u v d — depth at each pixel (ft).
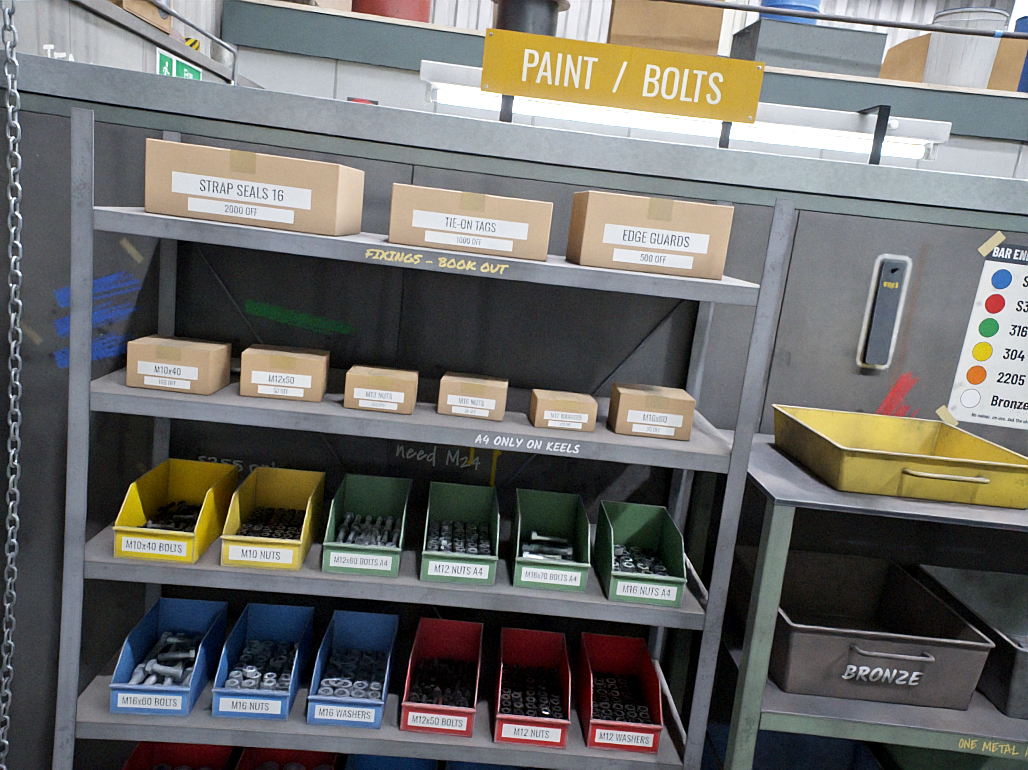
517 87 6.381
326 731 5.696
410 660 5.884
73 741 5.589
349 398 5.432
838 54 13.531
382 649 6.506
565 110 6.842
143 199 6.391
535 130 6.379
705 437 5.817
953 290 6.746
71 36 7.293
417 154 6.397
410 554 5.960
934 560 7.174
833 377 6.845
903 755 7.214
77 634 5.455
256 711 5.729
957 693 5.731
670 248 5.457
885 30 26.706
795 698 5.634
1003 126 13.423
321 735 5.657
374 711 5.745
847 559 6.894
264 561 5.484
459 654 6.524
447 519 6.308
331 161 6.385
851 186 6.547
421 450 6.830
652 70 6.395
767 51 13.425
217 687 5.692
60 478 6.770
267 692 5.693
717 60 6.400
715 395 6.838
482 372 6.732
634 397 5.568
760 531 7.074
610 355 6.744
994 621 6.997
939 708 5.763
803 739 7.172
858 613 6.952
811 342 6.784
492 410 5.557
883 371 6.850
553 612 5.557
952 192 6.585
